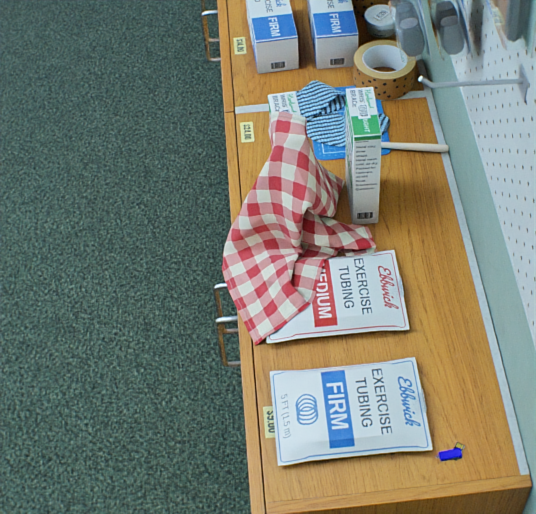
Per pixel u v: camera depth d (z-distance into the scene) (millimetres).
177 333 2256
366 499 1321
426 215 1630
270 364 1462
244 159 1727
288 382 1418
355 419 1364
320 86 1803
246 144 1749
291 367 1457
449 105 1674
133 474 2037
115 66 2849
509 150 1223
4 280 2371
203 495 2002
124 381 2181
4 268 2395
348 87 1829
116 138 2661
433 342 1474
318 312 1480
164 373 2190
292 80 1851
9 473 2046
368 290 1502
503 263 1395
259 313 1510
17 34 2968
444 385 1427
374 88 1788
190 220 2467
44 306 2318
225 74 1874
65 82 2816
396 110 1789
